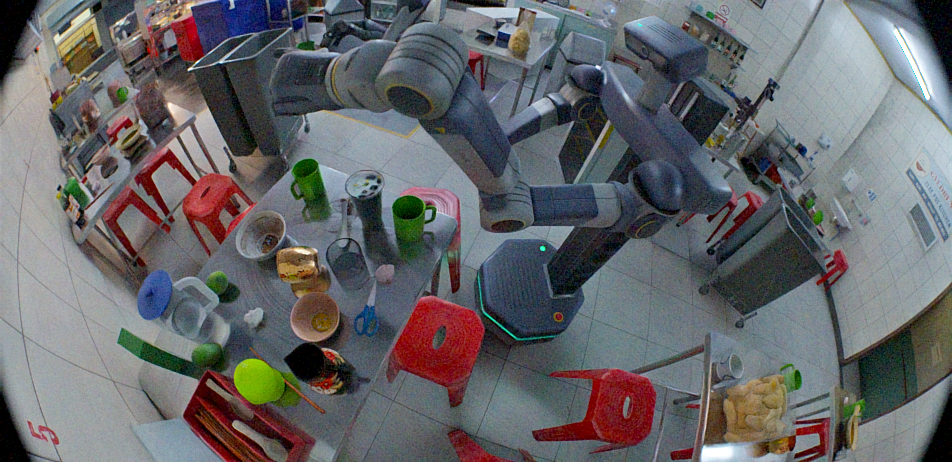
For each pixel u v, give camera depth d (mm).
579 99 731
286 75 249
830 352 1624
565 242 1190
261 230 684
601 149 1616
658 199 464
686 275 1845
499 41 1794
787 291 1212
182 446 334
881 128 1155
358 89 227
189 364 457
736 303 1556
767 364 698
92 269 520
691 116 537
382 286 685
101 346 311
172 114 942
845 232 1990
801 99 2154
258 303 593
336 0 2209
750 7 1808
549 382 1312
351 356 578
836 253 1959
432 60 197
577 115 769
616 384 914
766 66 2217
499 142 327
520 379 1304
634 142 564
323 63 245
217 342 511
